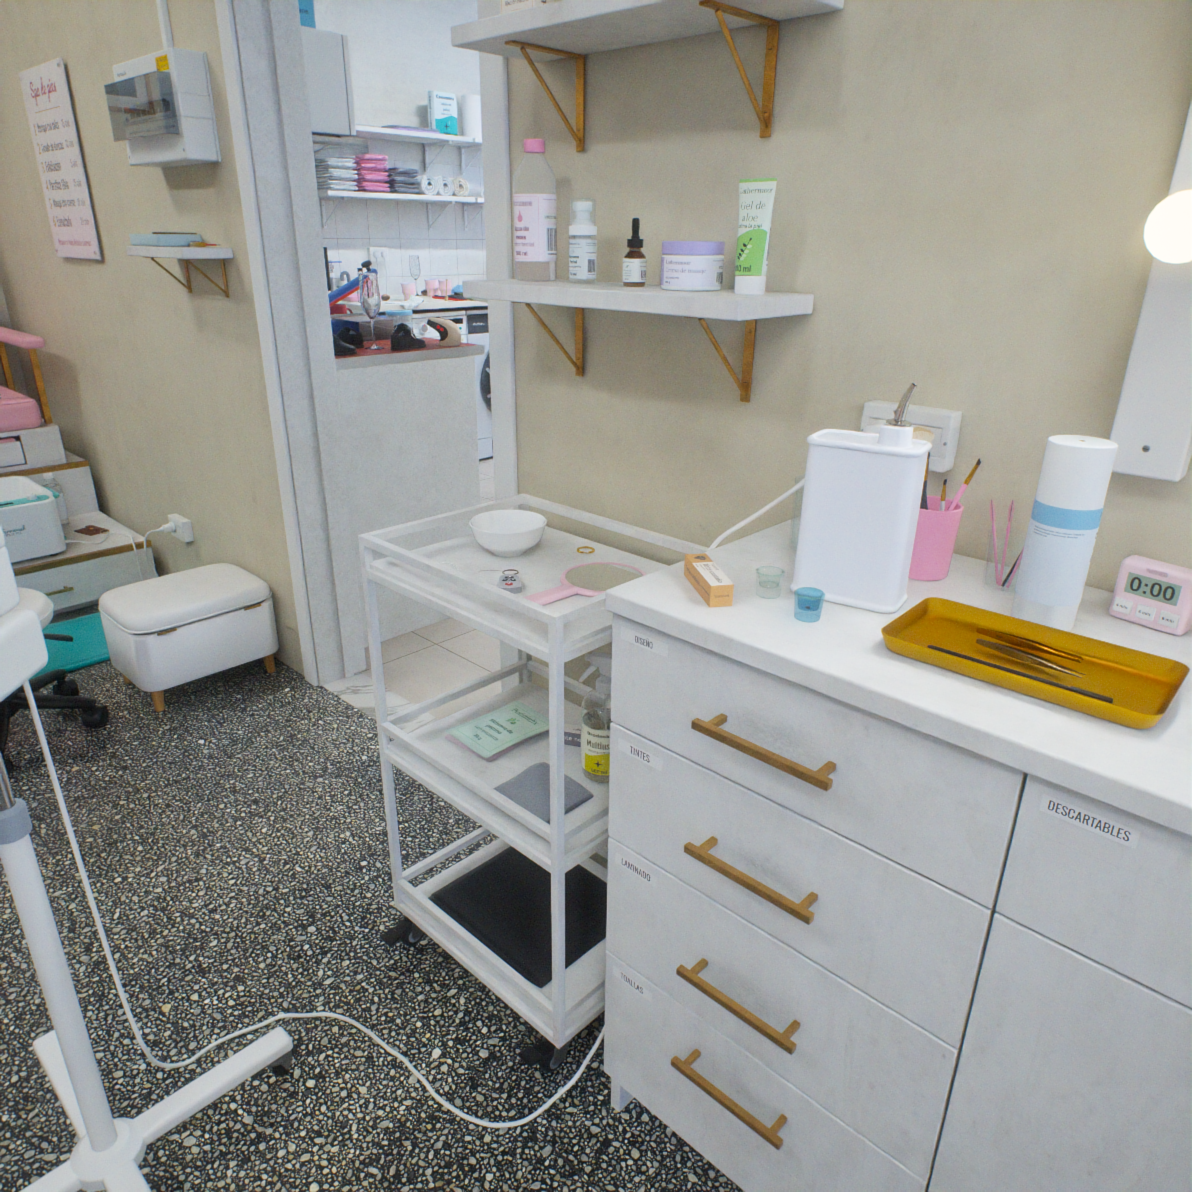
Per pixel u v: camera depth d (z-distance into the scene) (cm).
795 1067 99.3
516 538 134.4
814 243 112.9
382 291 496.3
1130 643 86.4
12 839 96.0
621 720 103.9
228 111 204.1
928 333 105.9
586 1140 128.1
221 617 243.7
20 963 157.9
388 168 450.9
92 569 301.3
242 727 233.9
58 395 355.1
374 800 204.4
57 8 254.3
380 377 256.7
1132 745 68.9
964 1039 82.1
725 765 94.0
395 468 269.2
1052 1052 75.9
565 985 142.4
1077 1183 77.7
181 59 200.5
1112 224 89.9
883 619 91.2
